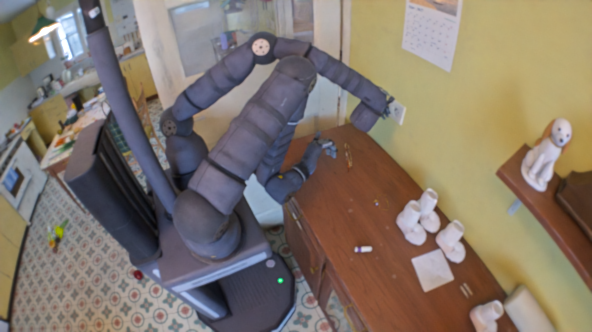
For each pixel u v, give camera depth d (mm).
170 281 518
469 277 555
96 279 1376
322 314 1279
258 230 630
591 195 177
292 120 597
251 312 1094
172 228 637
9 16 1357
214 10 3484
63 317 1049
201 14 3439
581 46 174
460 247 592
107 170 437
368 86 634
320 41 1001
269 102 460
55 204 1951
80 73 2735
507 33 343
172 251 582
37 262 1360
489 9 358
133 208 526
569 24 180
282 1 1529
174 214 421
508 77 392
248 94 1040
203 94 643
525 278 410
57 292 1198
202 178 424
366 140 1062
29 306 996
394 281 601
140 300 1311
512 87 390
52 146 1520
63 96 2633
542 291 339
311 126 1317
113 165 483
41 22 973
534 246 387
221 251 504
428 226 692
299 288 1420
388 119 935
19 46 1794
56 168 1461
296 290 1327
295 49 598
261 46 591
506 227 490
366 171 926
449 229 609
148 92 3385
